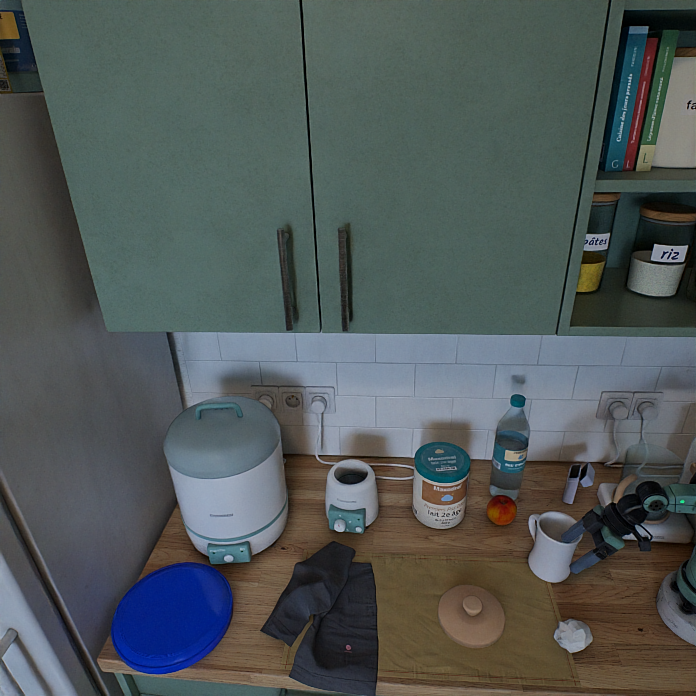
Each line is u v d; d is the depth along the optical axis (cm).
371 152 73.1
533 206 74.6
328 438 139.1
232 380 132.9
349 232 78.9
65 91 72.5
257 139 73.6
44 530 80.6
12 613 76.6
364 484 113.2
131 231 81.9
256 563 109.9
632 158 79.2
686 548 108.8
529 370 123.9
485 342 121.4
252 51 68.2
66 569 86.1
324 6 65.0
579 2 62.3
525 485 128.6
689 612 90.2
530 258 78.3
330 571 105.9
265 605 100.7
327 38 66.7
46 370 81.1
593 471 120.4
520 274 79.6
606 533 84.5
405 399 131.0
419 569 107.1
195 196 78.3
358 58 67.5
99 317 96.0
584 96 67.2
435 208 76.0
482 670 87.5
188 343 128.8
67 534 86.5
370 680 86.6
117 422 102.8
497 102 68.6
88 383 92.7
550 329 83.5
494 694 85.0
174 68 70.0
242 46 68.0
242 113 72.1
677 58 75.4
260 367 130.3
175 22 67.3
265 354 128.3
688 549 108.5
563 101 67.7
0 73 76.6
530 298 81.3
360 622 96.4
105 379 98.3
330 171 74.8
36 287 78.5
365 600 100.6
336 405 133.7
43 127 79.0
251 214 78.9
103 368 97.5
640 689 83.2
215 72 69.8
